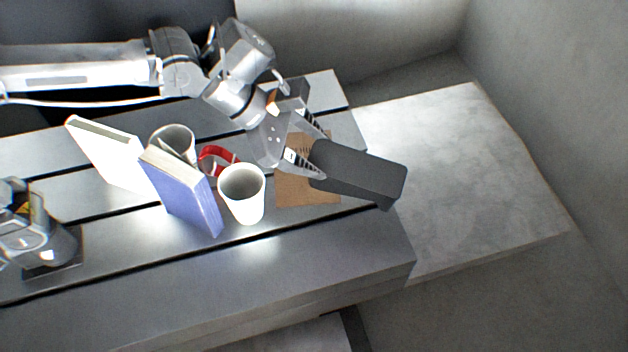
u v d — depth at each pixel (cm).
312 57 140.9
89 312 73.9
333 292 81.1
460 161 105.5
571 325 107.8
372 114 116.5
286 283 77.0
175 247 80.3
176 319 73.4
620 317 107.0
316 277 77.6
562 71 111.1
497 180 103.9
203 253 82.2
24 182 68.7
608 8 94.3
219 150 82.7
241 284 76.8
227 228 82.5
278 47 133.5
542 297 111.9
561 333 107.3
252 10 120.4
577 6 101.9
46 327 72.5
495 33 133.1
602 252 112.8
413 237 96.9
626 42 92.1
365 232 82.4
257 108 63.4
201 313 74.0
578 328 107.2
